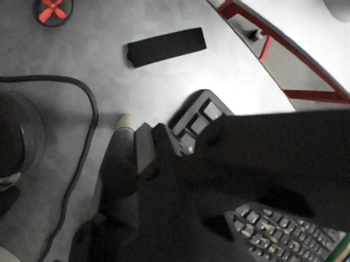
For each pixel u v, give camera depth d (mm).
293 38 313
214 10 196
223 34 204
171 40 181
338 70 356
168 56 183
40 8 153
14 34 150
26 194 179
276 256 267
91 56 175
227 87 216
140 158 64
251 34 1050
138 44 174
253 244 246
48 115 174
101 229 56
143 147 68
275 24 300
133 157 70
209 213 50
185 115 193
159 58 181
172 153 61
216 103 201
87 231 53
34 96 167
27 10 149
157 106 200
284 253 263
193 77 204
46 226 190
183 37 183
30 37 156
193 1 189
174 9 186
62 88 173
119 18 175
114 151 71
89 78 178
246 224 231
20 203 179
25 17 150
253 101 227
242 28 1038
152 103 198
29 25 153
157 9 182
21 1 146
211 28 199
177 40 182
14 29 149
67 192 185
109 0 169
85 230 54
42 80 163
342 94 406
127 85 189
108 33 175
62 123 179
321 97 501
